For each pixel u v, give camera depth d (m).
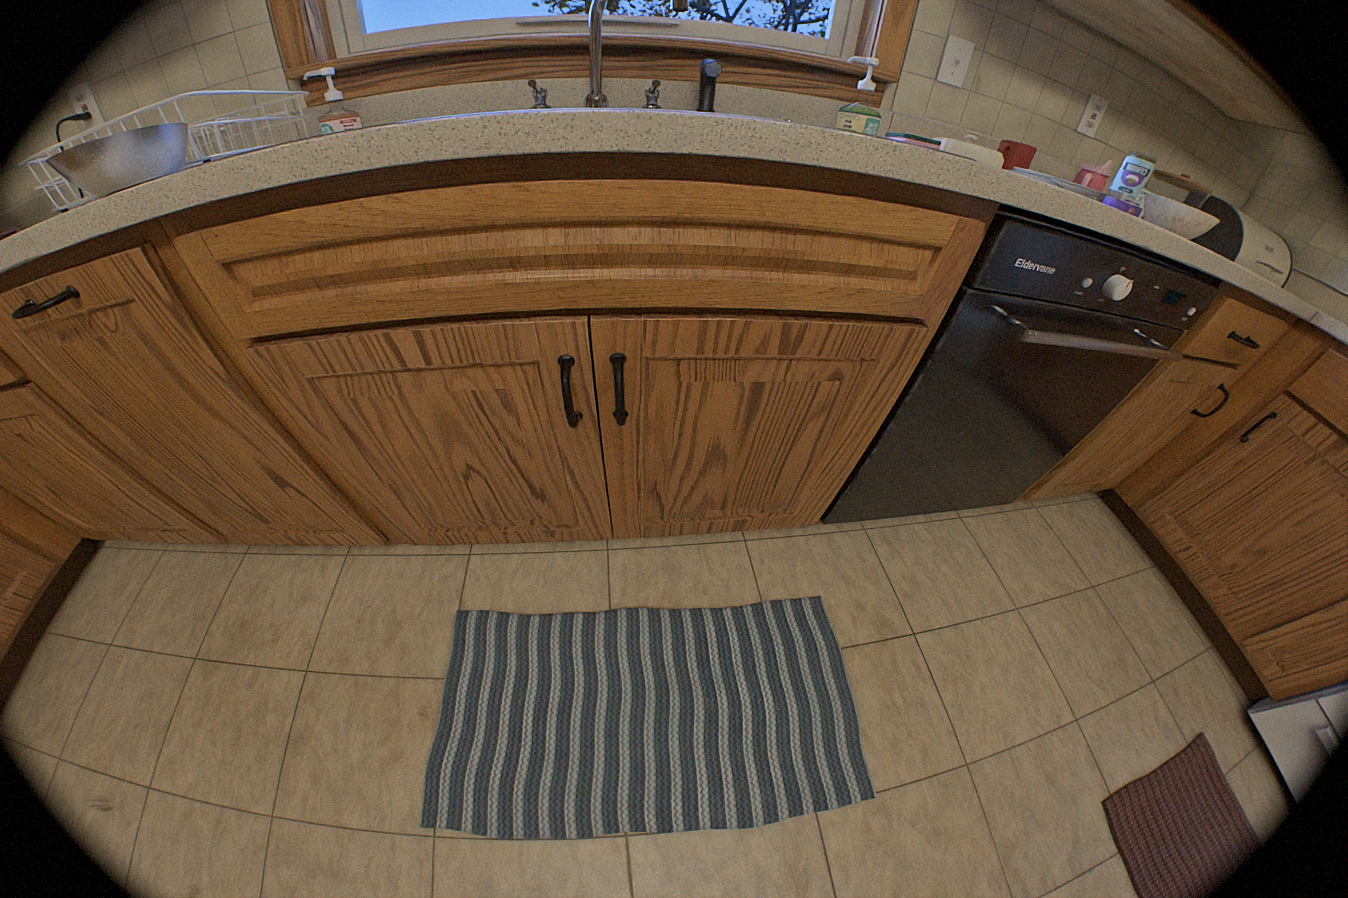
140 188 0.209
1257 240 0.601
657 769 0.610
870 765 0.616
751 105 0.656
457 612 0.806
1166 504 0.864
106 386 0.369
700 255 0.387
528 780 0.578
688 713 0.690
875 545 1.002
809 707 0.699
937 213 0.355
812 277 0.419
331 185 0.287
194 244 0.276
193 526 0.664
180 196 0.229
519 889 0.440
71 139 0.245
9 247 0.187
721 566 0.945
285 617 0.746
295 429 0.521
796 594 0.895
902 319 0.490
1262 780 0.424
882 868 0.472
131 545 0.801
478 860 0.468
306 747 0.557
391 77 0.527
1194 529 0.780
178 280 0.312
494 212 0.325
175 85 0.403
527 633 0.789
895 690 0.726
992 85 0.602
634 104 0.641
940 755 0.619
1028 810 0.515
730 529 0.859
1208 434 0.751
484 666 0.729
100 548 0.771
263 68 0.444
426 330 0.413
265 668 0.653
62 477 0.483
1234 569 0.660
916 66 0.586
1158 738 0.571
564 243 0.361
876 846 0.503
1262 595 0.579
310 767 0.532
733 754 0.634
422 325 0.418
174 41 0.339
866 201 0.346
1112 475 0.938
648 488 0.716
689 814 0.550
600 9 0.450
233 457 0.523
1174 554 0.841
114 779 0.394
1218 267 0.377
